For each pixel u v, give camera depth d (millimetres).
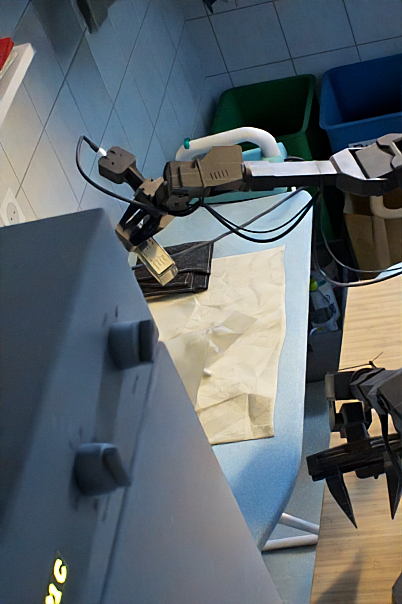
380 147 1885
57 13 2716
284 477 1917
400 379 1477
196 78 3707
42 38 2611
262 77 3794
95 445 936
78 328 977
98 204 2776
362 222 3358
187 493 1158
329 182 1850
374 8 3593
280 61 3751
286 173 1835
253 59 3756
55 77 2648
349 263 3532
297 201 2477
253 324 2223
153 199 1875
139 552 1020
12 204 2345
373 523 1905
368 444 1716
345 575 1844
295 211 2453
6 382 925
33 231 1078
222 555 1228
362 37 3661
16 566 812
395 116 3402
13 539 814
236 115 3842
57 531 880
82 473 923
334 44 3688
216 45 3740
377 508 1925
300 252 2346
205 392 2124
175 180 1803
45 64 2606
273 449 1971
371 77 3701
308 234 2392
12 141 2389
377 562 1844
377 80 3704
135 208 1898
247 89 3786
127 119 3054
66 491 906
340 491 1689
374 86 3718
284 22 3661
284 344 2158
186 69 3621
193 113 3617
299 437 1984
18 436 873
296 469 1935
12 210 2340
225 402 2089
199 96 3707
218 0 3640
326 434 3207
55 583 861
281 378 2093
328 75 3696
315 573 1865
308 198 2478
